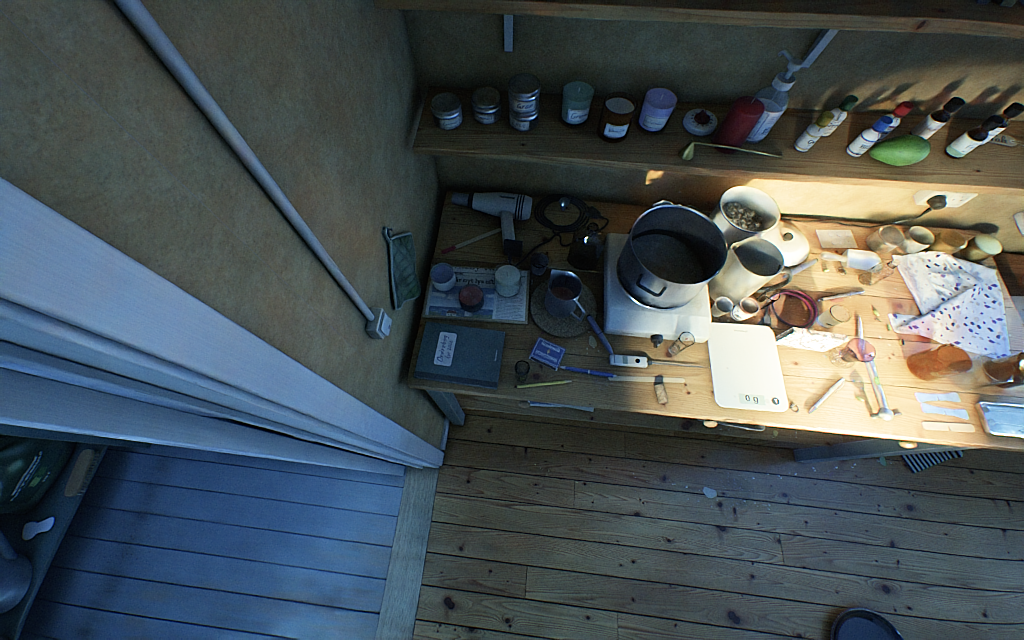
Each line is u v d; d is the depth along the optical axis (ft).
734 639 4.916
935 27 1.868
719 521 5.453
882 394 3.183
